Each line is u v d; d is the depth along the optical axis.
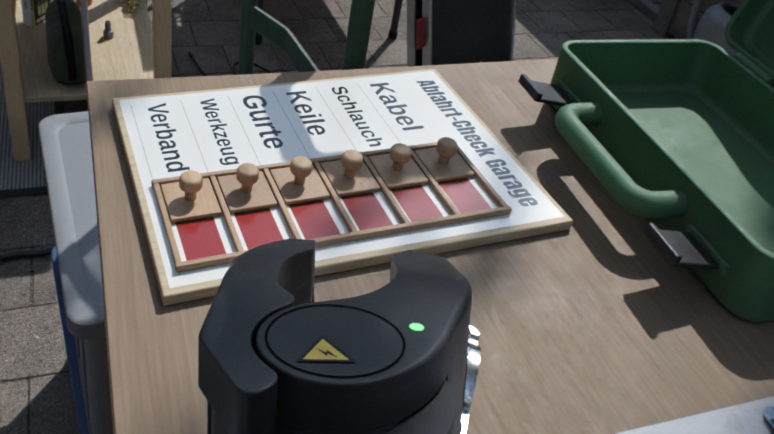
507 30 1.888
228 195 0.502
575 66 0.629
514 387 0.418
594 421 0.406
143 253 0.468
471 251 0.504
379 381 0.176
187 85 0.631
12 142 1.754
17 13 2.023
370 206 0.516
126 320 0.424
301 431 0.178
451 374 0.208
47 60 1.851
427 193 0.535
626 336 0.459
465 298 0.222
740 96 0.661
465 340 0.223
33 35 1.940
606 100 0.592
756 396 0.432
